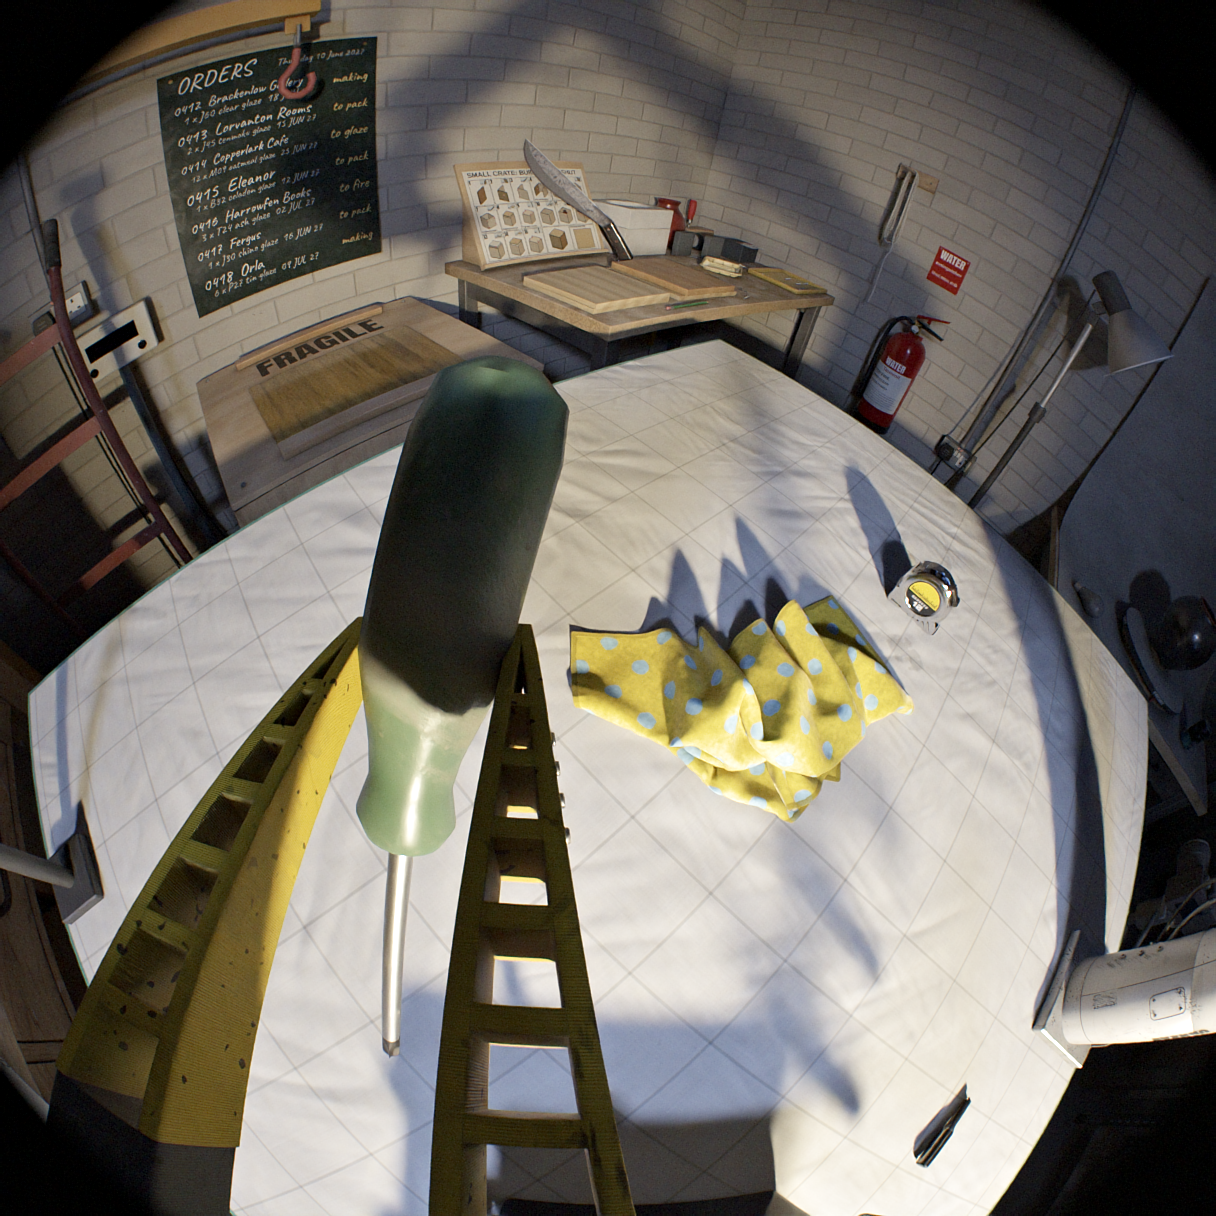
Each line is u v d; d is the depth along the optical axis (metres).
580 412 0.560
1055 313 0.830
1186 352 0.498
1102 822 0.315
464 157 0.841
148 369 0.662
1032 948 0.243
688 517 0.472
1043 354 0.943
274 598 0.359
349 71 0.453
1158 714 0.682
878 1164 0.146
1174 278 0.414
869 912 0.273
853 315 1.395
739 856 0.294
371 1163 0.135
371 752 0.085
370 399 0.703
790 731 0.304
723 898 0.276
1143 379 0.688
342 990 0.207
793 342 1.582
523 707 0.077
